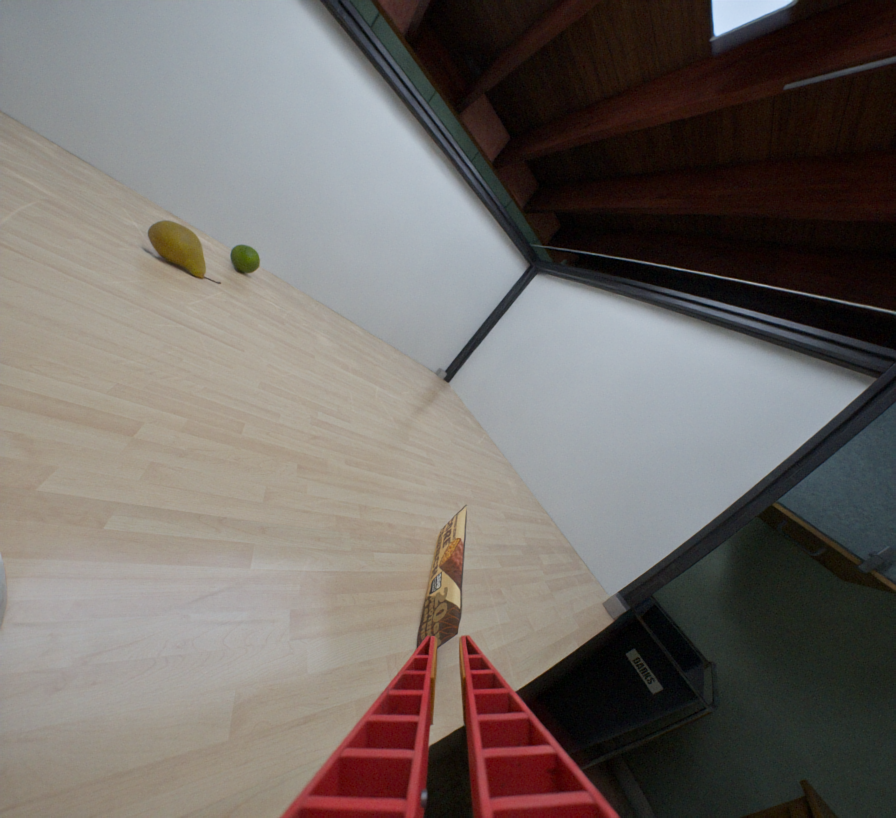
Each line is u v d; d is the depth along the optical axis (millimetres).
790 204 744
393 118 725
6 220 261
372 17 1086
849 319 1032
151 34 475
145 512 168
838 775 675
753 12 449
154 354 276
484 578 362
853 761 667
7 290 206
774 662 866
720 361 585
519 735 63
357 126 707
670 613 1143
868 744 661
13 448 141
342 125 694
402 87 664
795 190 744
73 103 485
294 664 161
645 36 778
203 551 176
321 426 394
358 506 319
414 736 63
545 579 464
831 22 485
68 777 83
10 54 416
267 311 584
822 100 623
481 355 1264
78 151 528
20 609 104
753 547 1027
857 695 710
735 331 580
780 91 551
